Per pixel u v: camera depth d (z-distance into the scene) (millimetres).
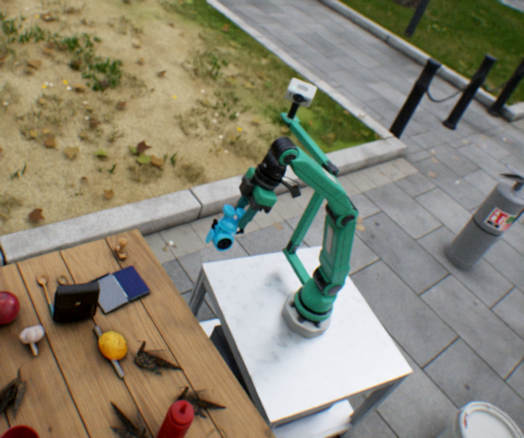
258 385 1394
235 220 1174
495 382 2310
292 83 1615
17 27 3231
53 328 1161
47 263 1311
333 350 1567
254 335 1534
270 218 2881
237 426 1088
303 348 1543
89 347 1147
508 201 2678
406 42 6463
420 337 2430
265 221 2846
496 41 8213
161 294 1335
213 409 1106
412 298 2651
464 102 4600
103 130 2809
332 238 1354
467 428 1795
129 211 2443
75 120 2783
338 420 1784
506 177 2667
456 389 2218
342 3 7262
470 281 2907
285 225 2869
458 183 3885
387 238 3035
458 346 2446
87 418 1012
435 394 2165
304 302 1560
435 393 2170
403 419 2019
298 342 1557
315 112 3930
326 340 1593
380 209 3280
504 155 4611
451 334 2503
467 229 2917
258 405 1375
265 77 4095
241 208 1184
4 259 2034
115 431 994
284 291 1722
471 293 2817
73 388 1056
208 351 1229
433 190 3682
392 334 2399
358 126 3985
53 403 1017
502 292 2901
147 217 2444
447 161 4154
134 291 1303
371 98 4823
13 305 1112
